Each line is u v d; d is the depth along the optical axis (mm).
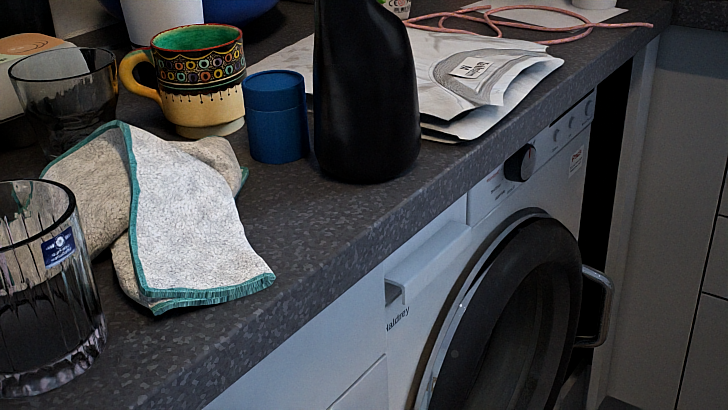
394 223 580
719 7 1012
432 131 687
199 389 447
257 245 540
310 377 617
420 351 879
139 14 744
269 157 648
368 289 655
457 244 813
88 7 1015
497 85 714
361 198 592
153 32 751
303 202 591
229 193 556
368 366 692
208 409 523
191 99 673
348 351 656
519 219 995
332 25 550
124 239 513
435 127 672
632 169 1182
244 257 512
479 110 696
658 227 1243
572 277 1131
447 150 659
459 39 833
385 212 572
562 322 1186
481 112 693
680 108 1140
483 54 789
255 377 557
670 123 1159
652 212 1238
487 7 1025
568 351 1210
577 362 1758
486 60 775
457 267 901
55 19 981
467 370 884
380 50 563
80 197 529
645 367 1375
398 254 768
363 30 554
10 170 663
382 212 572
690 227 1211
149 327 465
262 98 622
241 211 583
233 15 872
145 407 414
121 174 542
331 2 543
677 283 1266
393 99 579
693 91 1118
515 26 953
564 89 793
